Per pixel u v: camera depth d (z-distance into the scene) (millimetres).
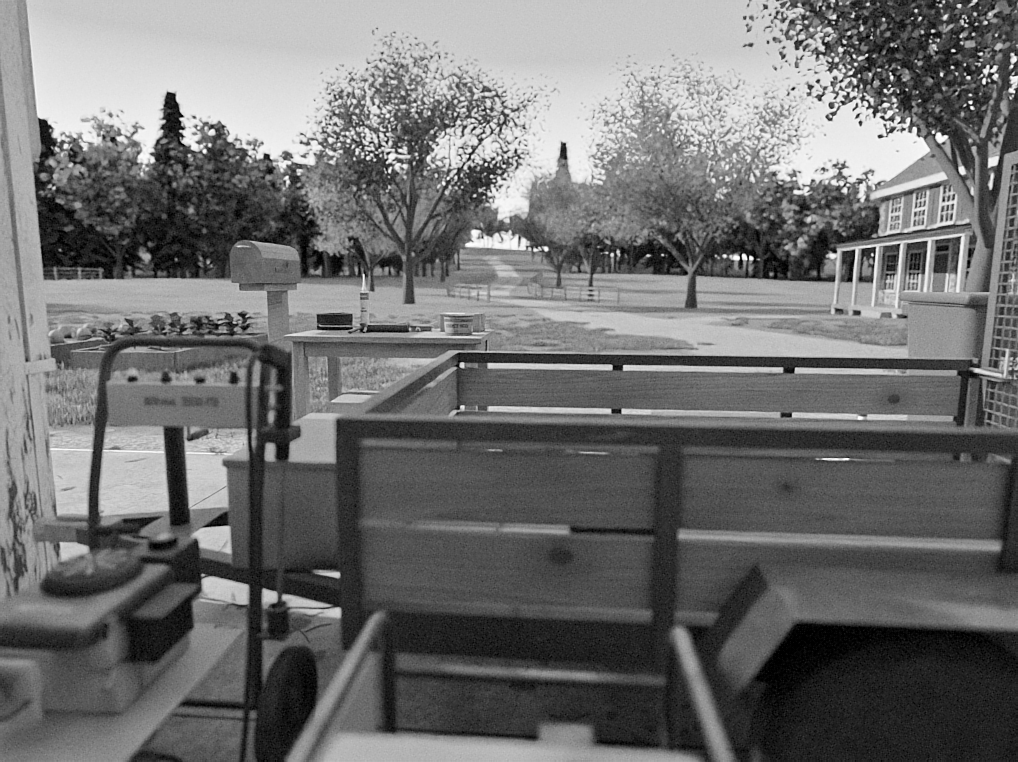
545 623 1236
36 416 2194
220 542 2707
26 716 1022
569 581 1233
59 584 1138
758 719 1124
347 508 1231
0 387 2054
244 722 1258
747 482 1178
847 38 13689
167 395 1477
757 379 2304
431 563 1250
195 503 3180
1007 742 1035
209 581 2355
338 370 3838
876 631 1072
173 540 1343
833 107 14720
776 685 1115
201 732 1567
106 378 1494
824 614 996
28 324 2155
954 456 2309
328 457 1606
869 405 2285
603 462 1194
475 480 1219
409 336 3273
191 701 1466
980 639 1054
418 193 38501
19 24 2193
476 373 2384
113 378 6556
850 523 1173
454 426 1195
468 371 2386
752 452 2343
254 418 1468
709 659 1140
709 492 1186
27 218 2143
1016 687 1013
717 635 1161
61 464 3839
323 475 1581
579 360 2341
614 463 1193
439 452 1217
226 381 6911
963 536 1160
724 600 1213
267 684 1367
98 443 1474
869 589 1079
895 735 1048
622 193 34678
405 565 1255
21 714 1023
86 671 1128
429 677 1041
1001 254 2135
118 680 1083
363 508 1246
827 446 1145
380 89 32132
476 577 1247
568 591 1236
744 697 1712
